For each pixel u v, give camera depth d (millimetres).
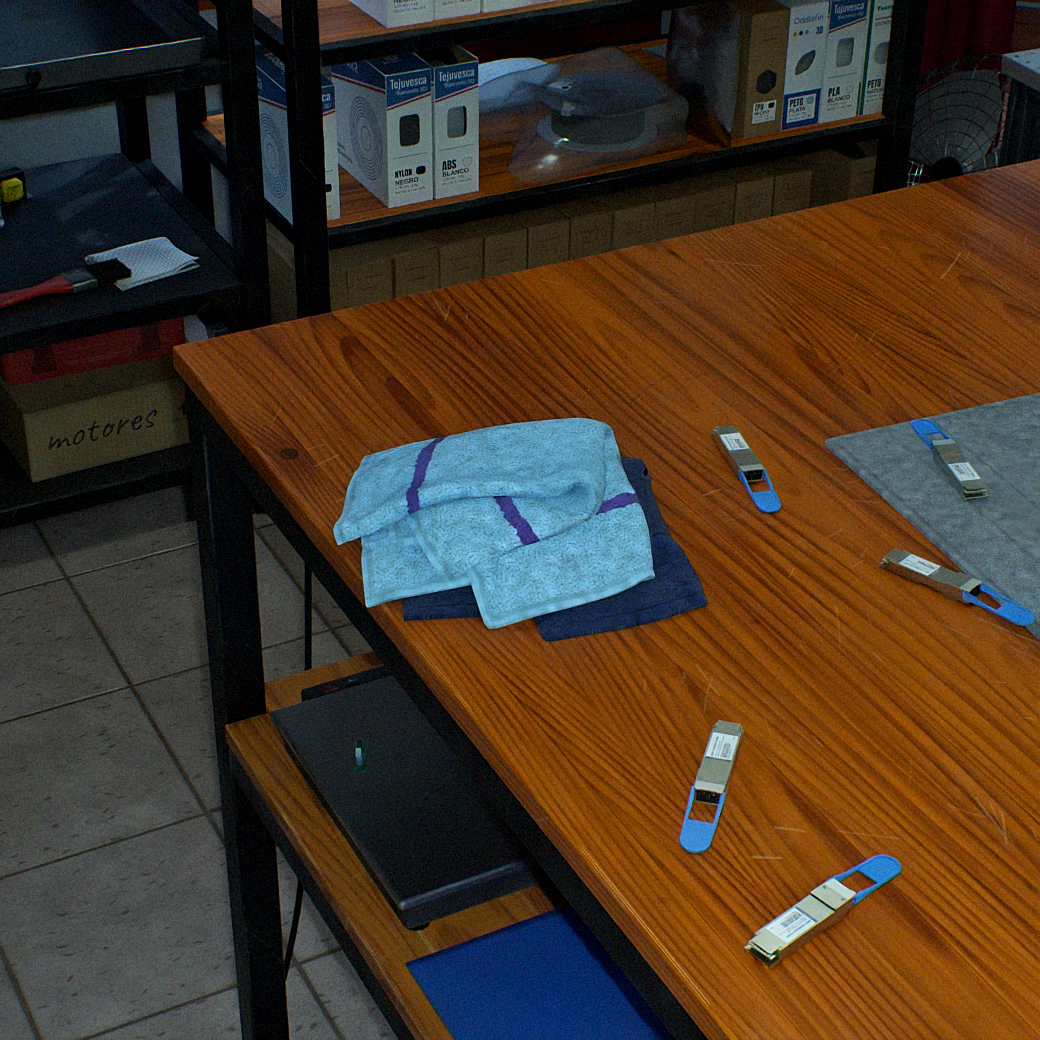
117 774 2650
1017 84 2725
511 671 1320
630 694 1301
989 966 1100
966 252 1872
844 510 1491
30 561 3070
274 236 3158
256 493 1602
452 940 1630
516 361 1681
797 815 1203
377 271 3106
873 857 1165
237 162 2870
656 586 1389
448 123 3075
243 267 2957
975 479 1502
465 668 1322
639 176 3192
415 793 1706
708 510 1489
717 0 3100
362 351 1693
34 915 2428
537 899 1672
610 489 1410
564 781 1227
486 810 1689
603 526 1386
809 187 3428
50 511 3009
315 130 2885
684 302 1778
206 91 3634
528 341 1712
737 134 3321
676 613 1371
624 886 1150
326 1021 2290
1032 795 1221
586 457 1410
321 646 2895
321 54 2832
